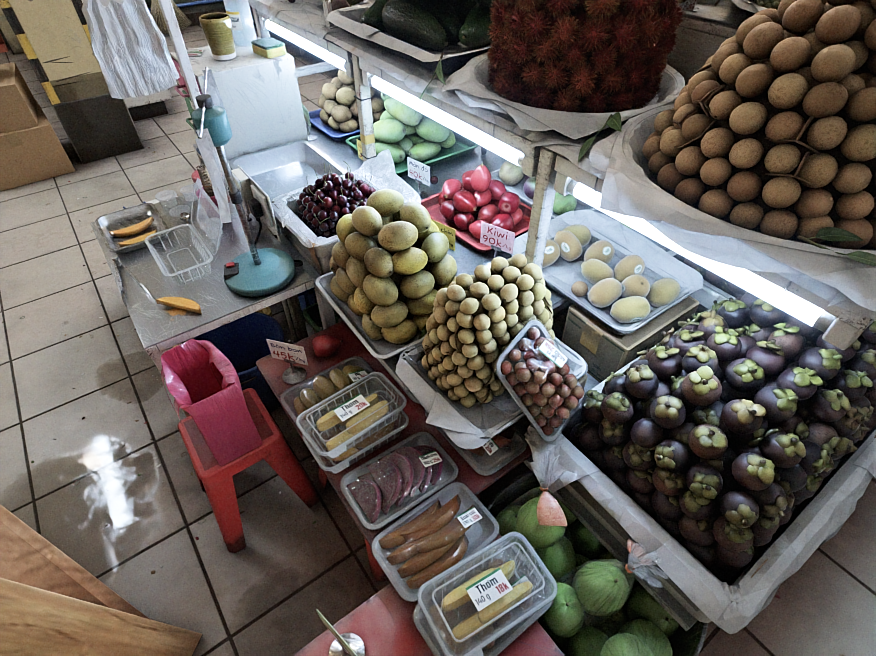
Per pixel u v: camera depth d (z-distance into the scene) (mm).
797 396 729
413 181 1575
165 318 1102
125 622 825
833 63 524
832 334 608
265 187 1547
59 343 1692
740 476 714
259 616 1096
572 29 781
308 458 1373
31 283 1922
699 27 931
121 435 1429
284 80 1540
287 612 1100
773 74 577
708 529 764
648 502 847
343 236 1039
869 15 546
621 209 630
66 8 2259
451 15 1160
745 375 776
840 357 786
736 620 726
